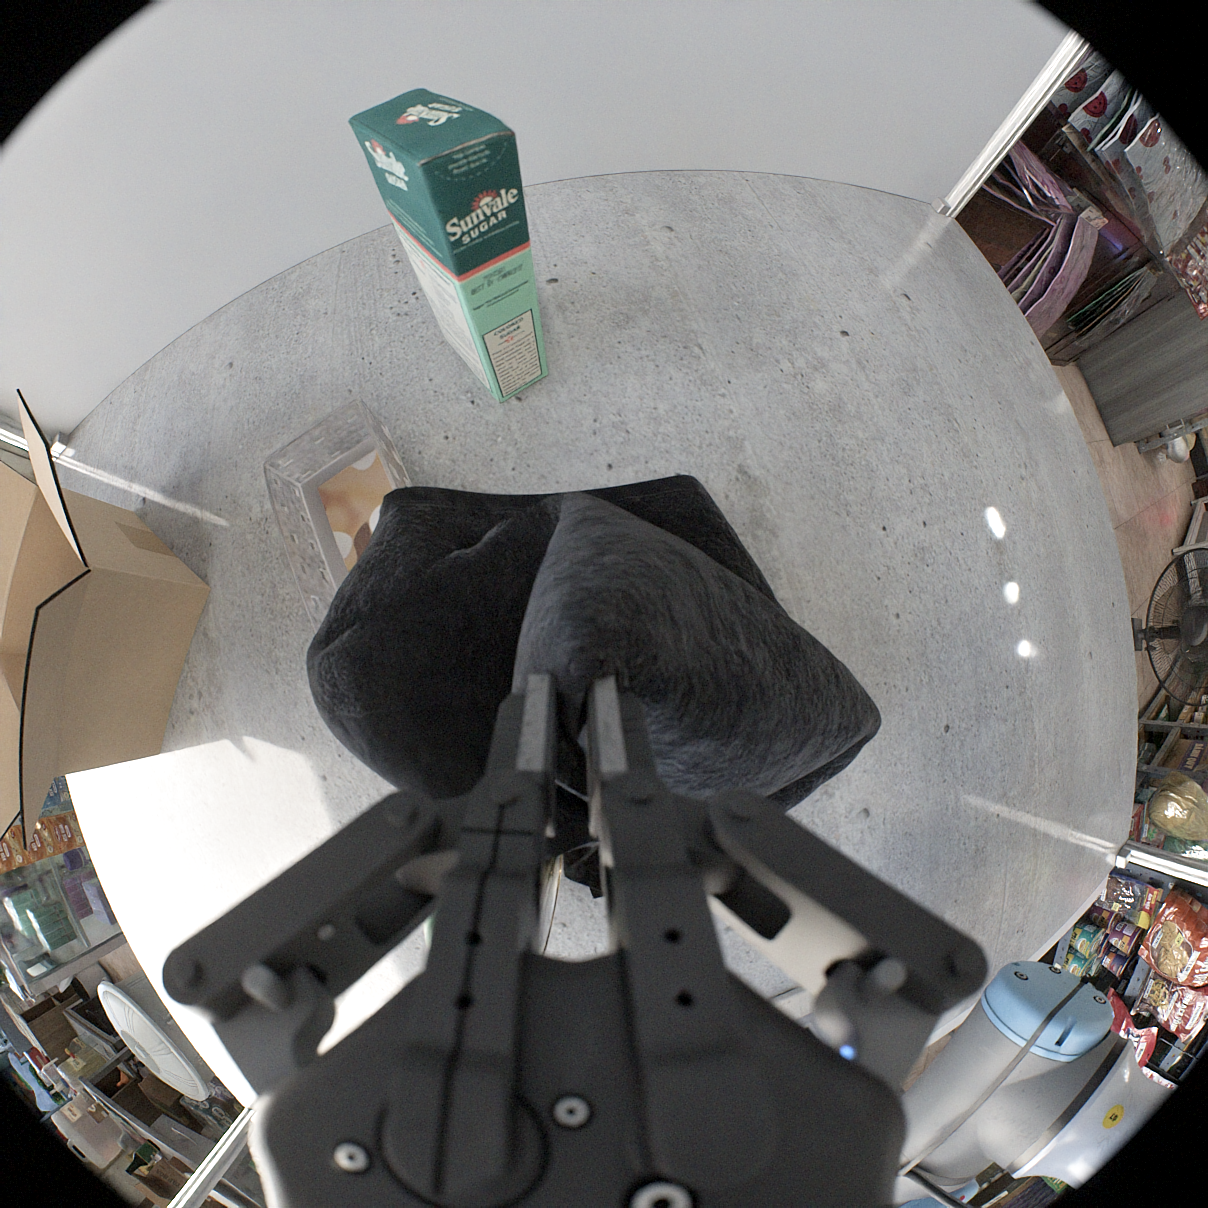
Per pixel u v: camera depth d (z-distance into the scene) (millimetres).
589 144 248
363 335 268
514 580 214
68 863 410
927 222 298
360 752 169
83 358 199
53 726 124
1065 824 245
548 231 278
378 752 165
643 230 280
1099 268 436
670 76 179
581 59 158
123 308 192
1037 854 243
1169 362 617
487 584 204
